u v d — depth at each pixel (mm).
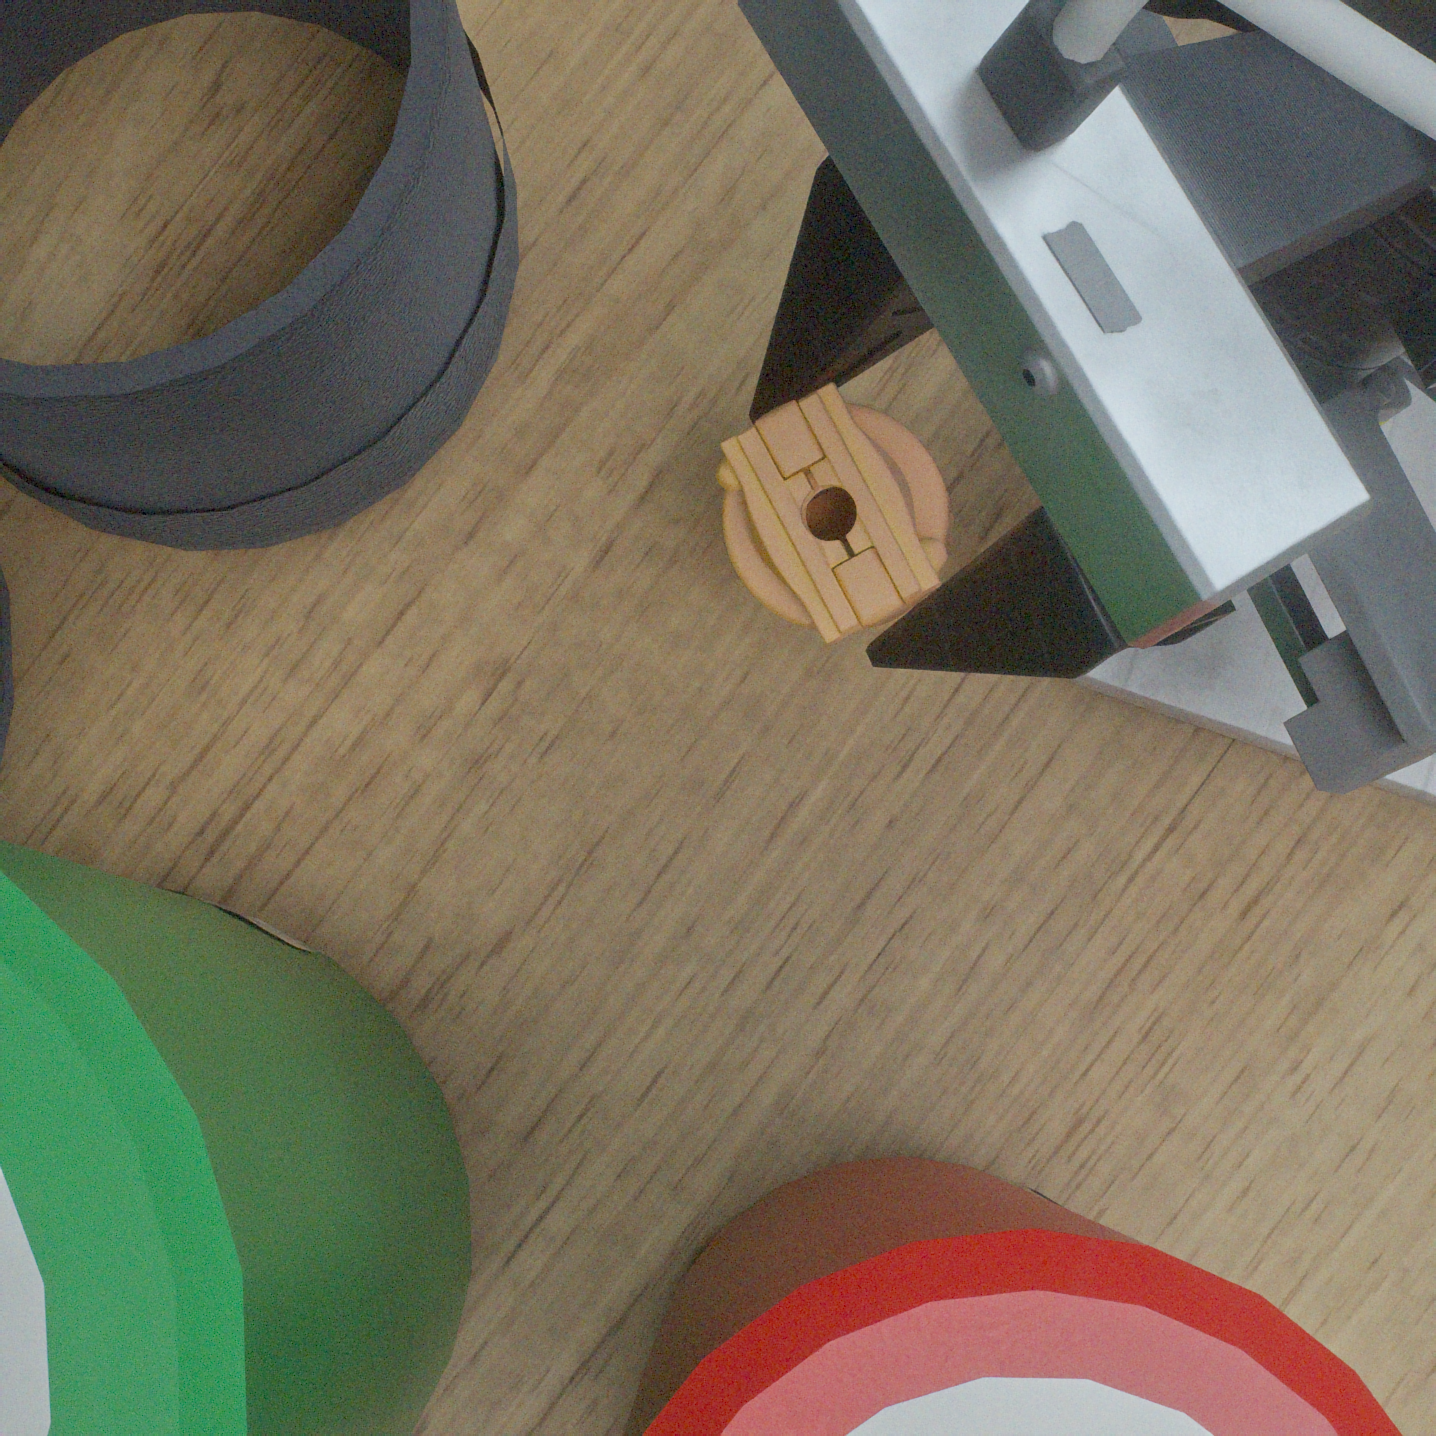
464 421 613
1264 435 340
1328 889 604
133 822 604
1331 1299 595
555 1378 593
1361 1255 596
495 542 611
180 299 616
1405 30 384
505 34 622
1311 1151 598
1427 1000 601
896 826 605
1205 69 366
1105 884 604
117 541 610
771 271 617
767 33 357
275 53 621
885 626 609
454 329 558
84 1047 321
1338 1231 596
